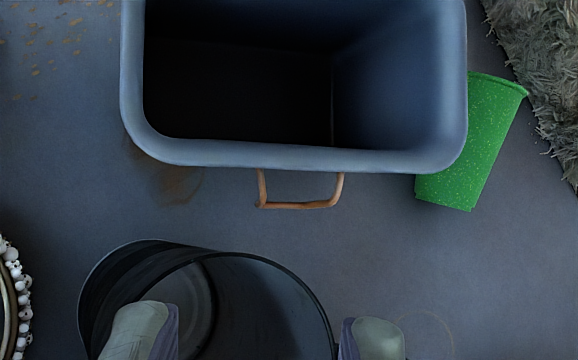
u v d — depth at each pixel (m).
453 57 0.385
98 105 0.436
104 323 0.275
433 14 0.394
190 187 0.456
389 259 0.513
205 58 0.463
